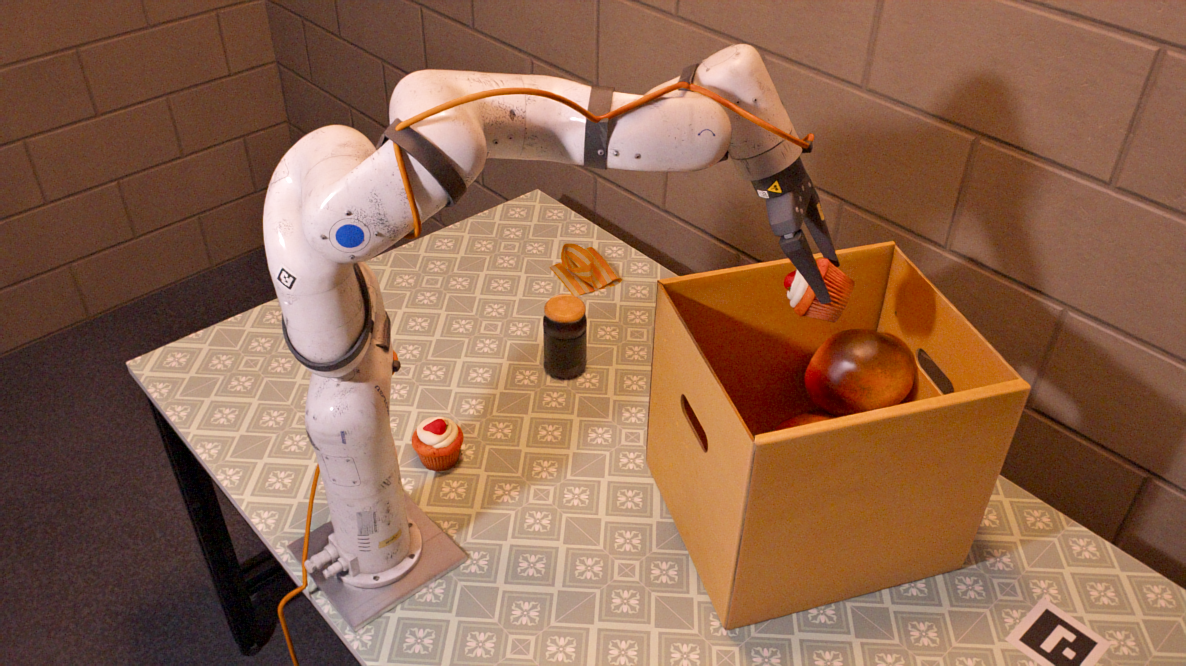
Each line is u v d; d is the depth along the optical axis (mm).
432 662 1225
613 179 2119
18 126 2630
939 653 1251
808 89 1647
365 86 2729
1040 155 1401
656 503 1439
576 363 1629
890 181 1606
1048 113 1366
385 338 1217
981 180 1486
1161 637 1275
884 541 1247
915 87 1500
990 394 1135
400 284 1848
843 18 1540
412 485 1455
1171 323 1364
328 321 1054
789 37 1630
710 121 986
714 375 1153
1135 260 1364
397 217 929
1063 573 1354
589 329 1755
